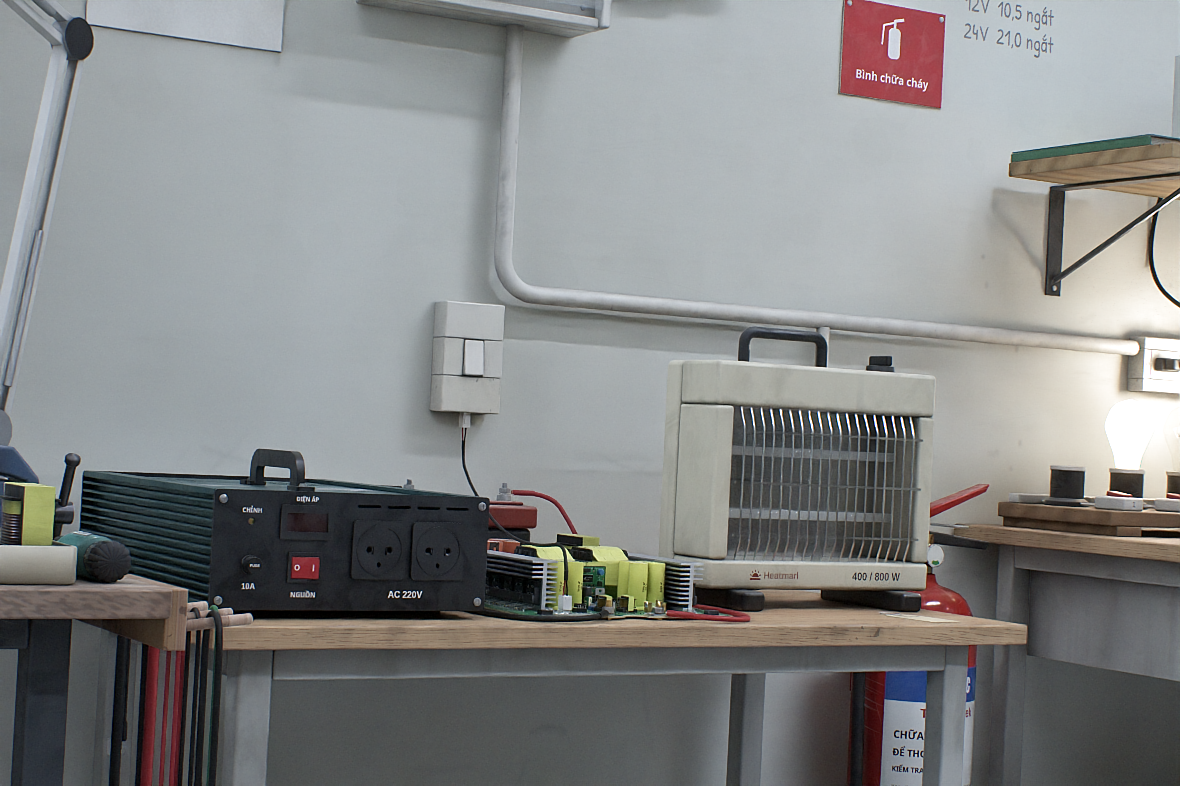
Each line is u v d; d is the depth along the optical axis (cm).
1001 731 262.4
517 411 235.5
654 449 244.6
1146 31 283.0
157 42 214.4
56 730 146.6
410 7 225.5
